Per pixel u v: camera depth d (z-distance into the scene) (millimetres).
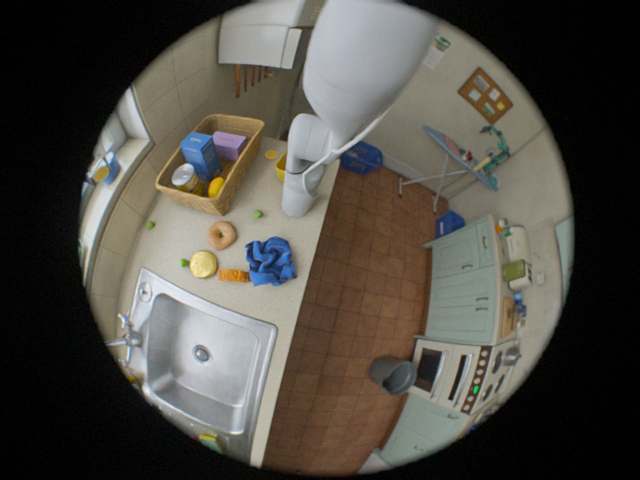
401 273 1651
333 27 58
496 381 548
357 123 170
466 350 830
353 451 804
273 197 567
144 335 285
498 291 789
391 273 1621
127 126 226
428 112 1286
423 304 1603
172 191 353
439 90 1026
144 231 393
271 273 443
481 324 840
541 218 795
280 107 1338
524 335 648
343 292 1437
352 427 965
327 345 1248
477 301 961
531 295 749
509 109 748
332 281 1445
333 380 1143
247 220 517
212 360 460
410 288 1623
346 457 746
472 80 756
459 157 1262
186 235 444
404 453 531
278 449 693
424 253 1822
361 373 1216
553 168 578
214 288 424
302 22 265
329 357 1214
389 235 1762
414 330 1479
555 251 580
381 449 794
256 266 462
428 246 1801
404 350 1381
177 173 384
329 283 1433
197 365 429
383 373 1065
